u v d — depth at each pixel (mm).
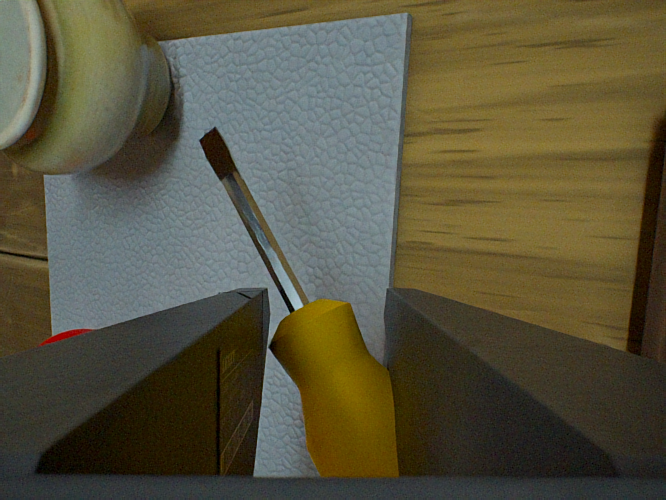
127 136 194
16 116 167
